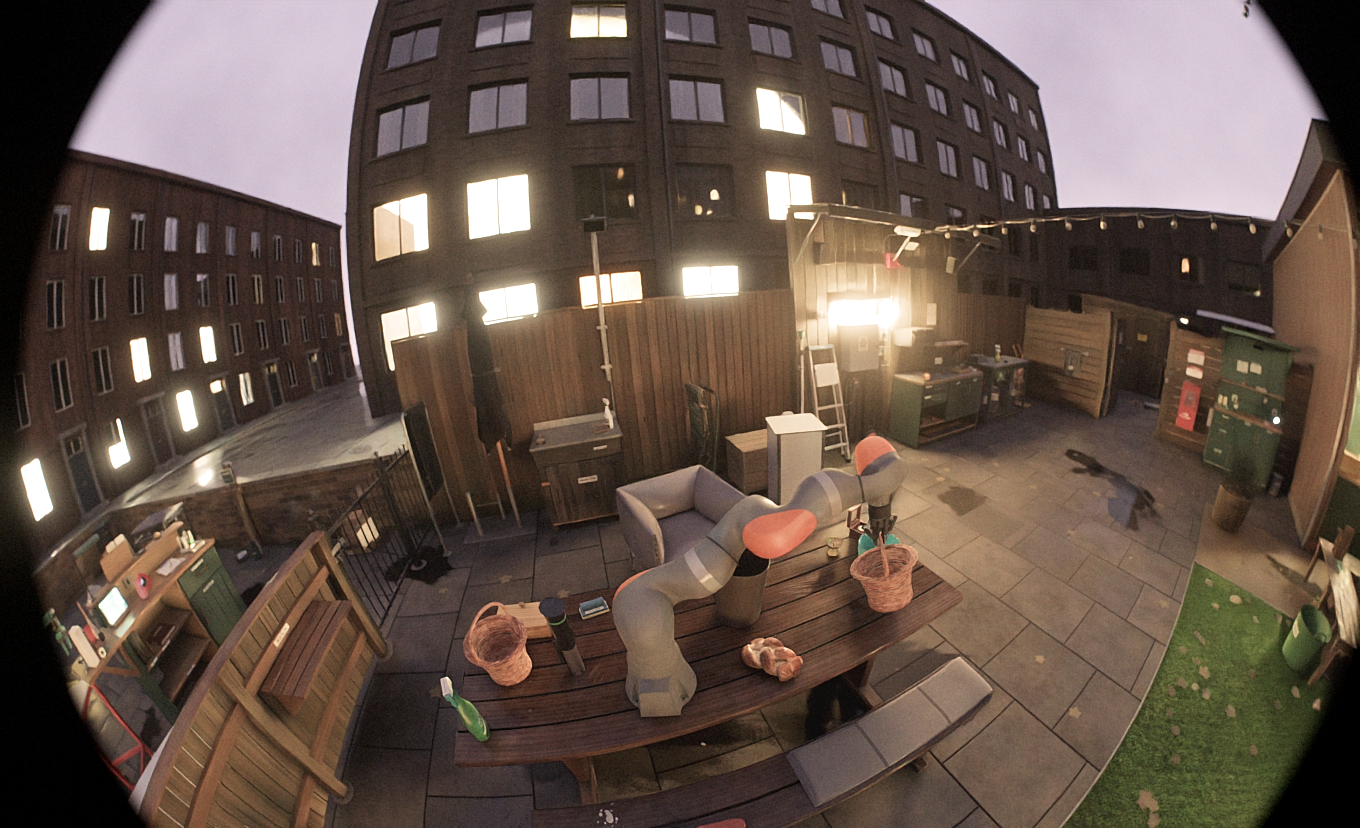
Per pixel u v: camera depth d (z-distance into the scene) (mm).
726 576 967
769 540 922
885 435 5035
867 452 1057
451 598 2441
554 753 829
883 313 4481
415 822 788
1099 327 4367
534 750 829
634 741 894
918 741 958
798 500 985
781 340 4263
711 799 892
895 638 1175
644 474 4148
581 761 1207
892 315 4533
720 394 4185
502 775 1190
